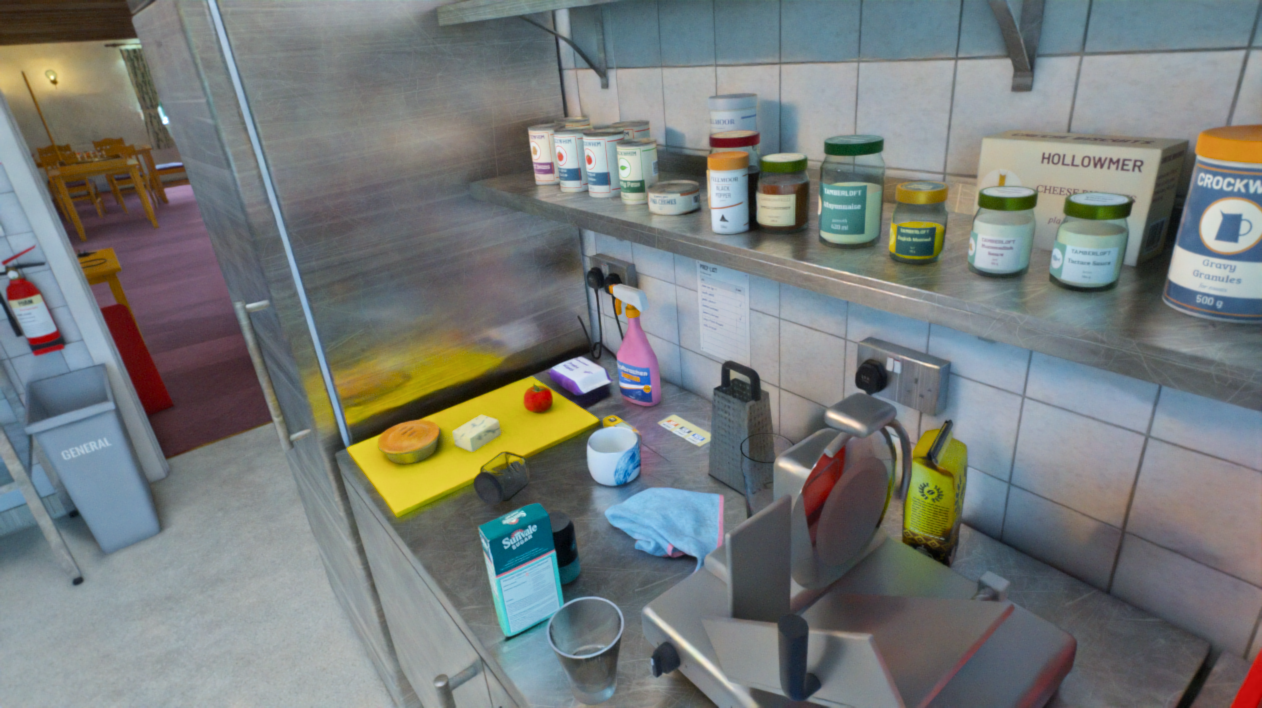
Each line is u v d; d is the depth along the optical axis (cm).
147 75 1087.3
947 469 95.2
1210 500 84.5
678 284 152.3
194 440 342.8
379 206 142.6
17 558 269.3
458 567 112.1
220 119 121.6
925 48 93.8
